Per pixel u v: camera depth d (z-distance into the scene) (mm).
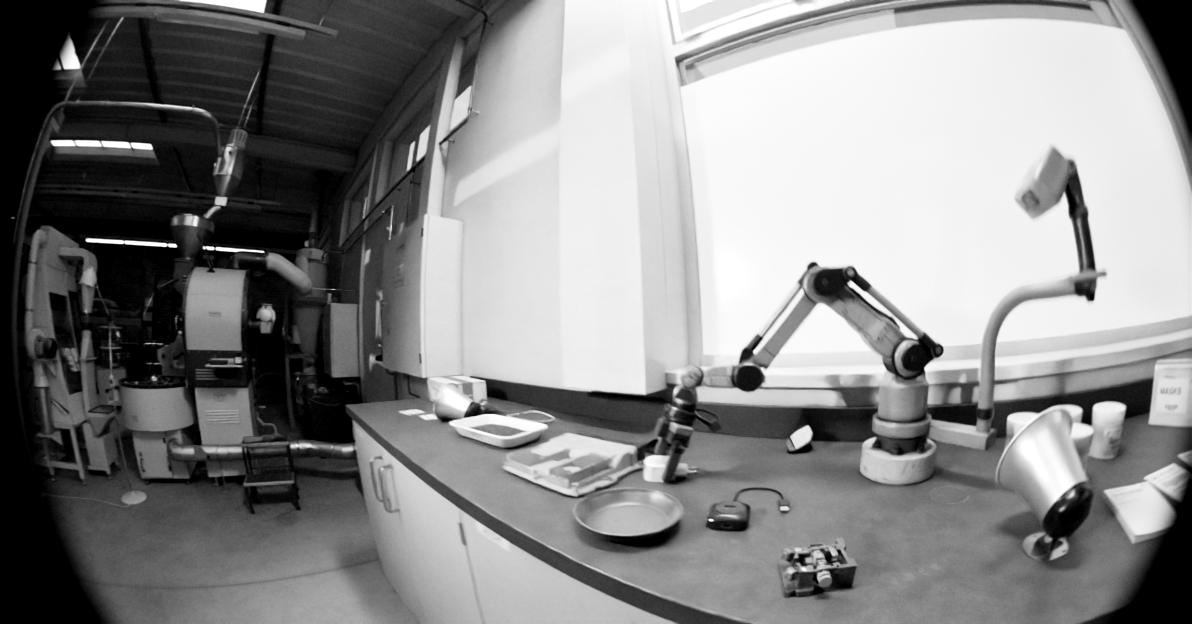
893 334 489
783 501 458
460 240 1762
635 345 937
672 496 492
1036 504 161
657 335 972
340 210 4606
